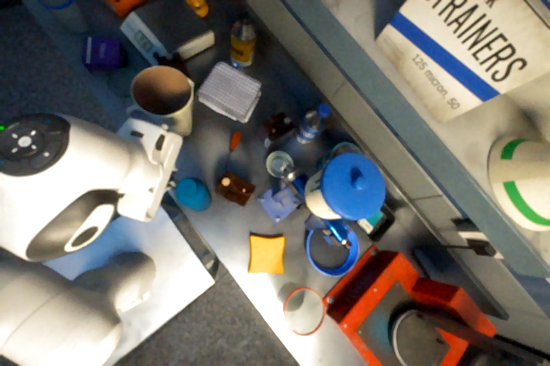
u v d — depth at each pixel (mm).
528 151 301
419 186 633
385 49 323
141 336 638
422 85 309
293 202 698
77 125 220
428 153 316
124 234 690
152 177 351
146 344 1258
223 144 700
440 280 750
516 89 358
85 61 622
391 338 560
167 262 697
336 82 641
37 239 222
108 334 343
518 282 575
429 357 557
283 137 683
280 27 683
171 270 694
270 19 696
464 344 624
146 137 347
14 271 334
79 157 214
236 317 1386
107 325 350
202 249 1437
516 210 300
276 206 683
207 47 771
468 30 240
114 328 355
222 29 802
